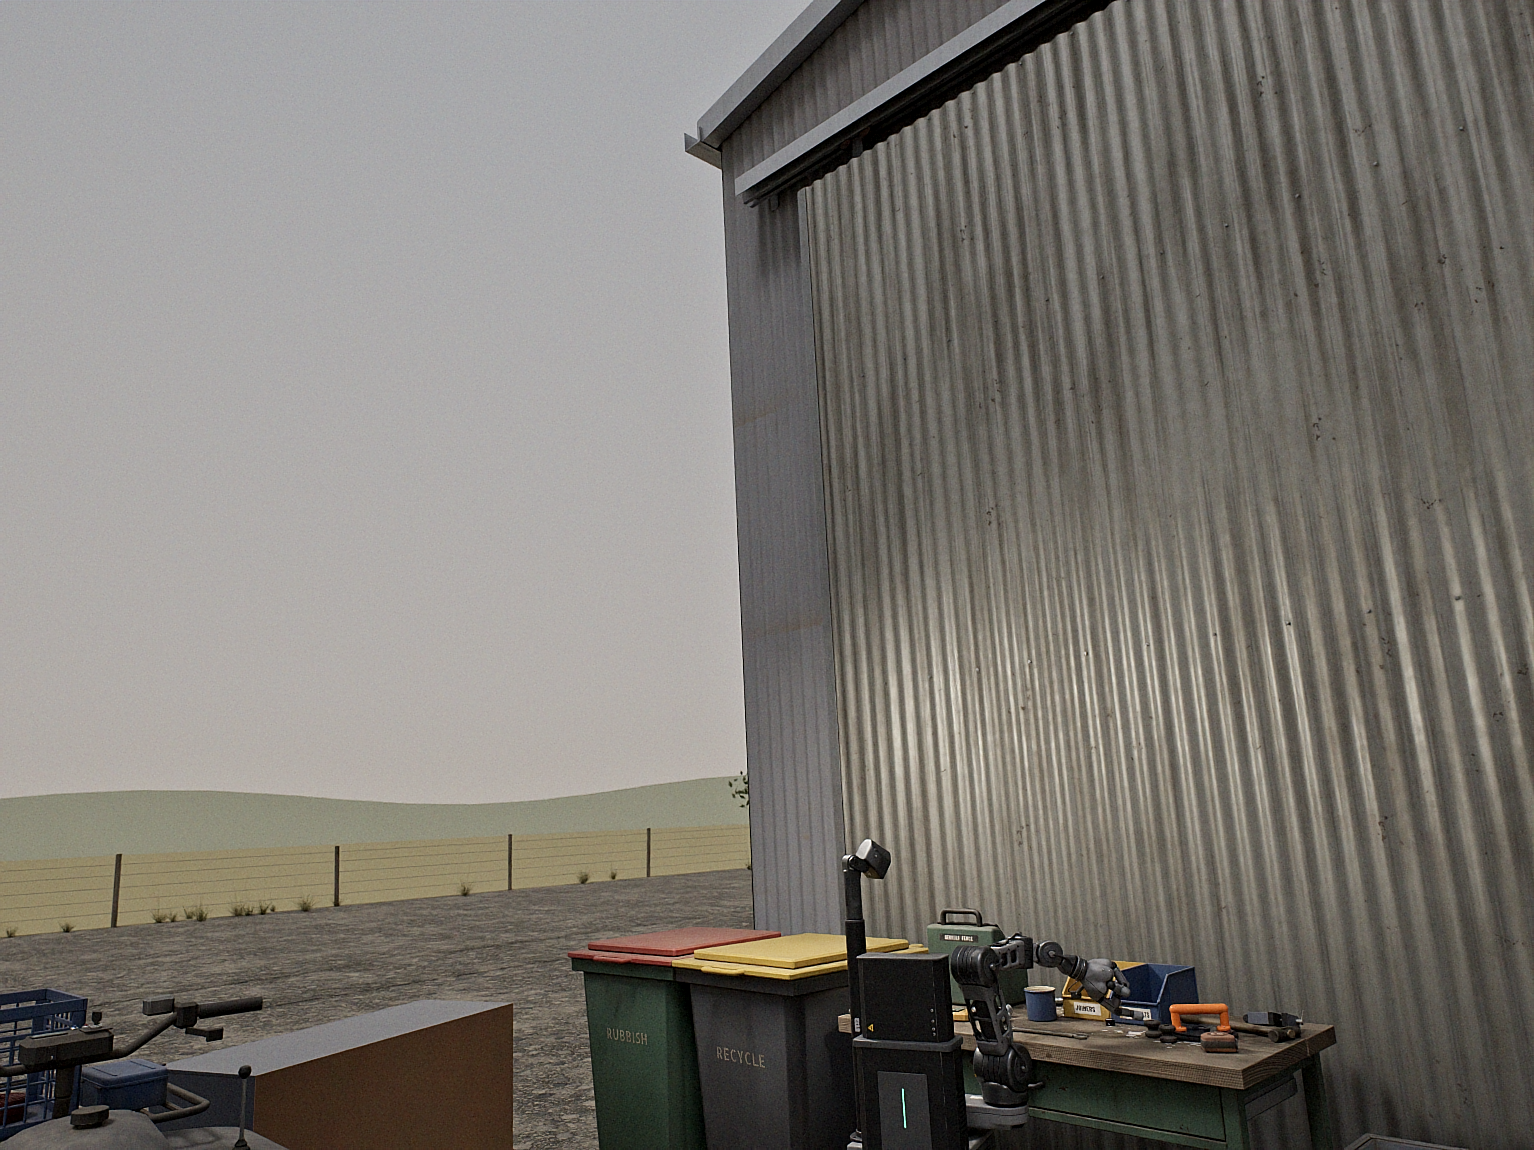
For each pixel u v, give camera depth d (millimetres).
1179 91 3812
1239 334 3553
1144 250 3820
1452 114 3172
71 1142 2177
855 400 4740
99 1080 2712
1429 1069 2930
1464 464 3037
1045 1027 3017
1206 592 3530
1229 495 3505
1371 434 3216
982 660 4109
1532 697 2867
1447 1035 2903
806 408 5185
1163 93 3842
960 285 4401
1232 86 3658
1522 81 3041
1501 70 3090
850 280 4857
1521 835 2847
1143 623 3673
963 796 4104
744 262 5647
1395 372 3190
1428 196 3188
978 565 4182
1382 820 3076
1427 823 3007
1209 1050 2631
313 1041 3605
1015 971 3389
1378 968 3041
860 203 4875
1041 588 3967
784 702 5050
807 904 4803
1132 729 3660
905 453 4510
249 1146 2731
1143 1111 2652
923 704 4288
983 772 4062
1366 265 3286
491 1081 4029
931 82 4654
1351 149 3352
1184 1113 2581
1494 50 3106
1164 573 3628
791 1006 3326
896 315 4640
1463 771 2948
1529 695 2871
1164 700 3581
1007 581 4068
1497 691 2925
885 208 4753
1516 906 2832
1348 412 3276
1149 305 3784
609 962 3870
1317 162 3433
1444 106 3188
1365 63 3353
